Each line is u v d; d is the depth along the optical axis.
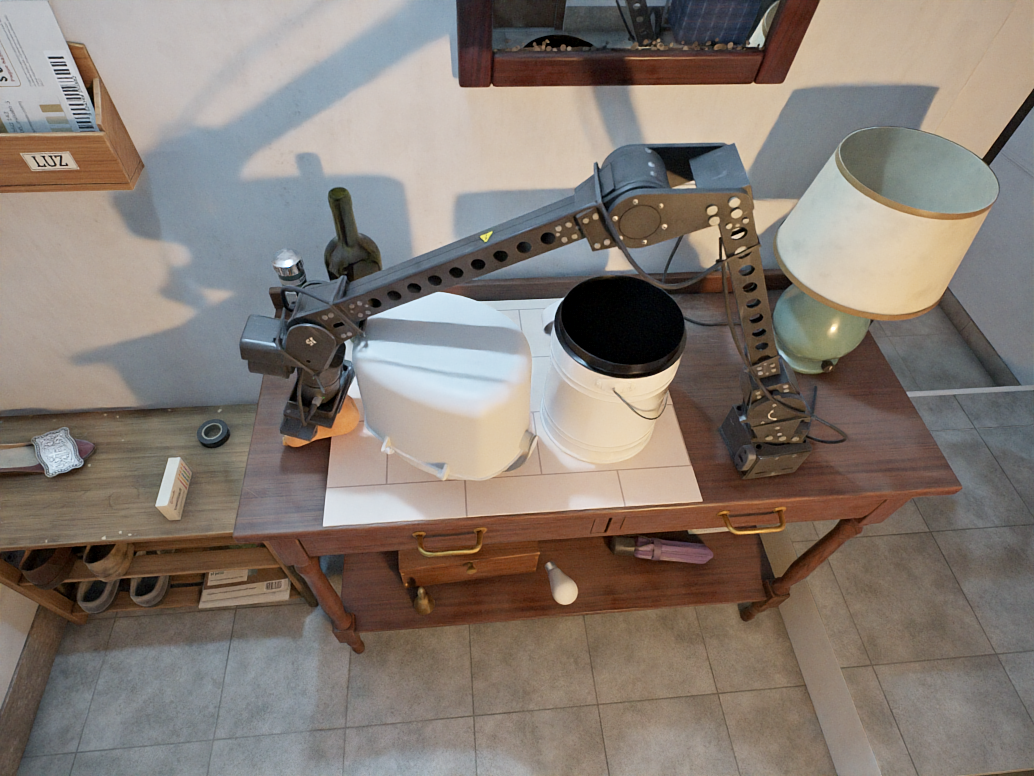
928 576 1.492
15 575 1.304
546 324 0.975
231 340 1.203
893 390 1.044
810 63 0.858
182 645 1.512
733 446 0.946
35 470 1.214
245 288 1.099
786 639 1.568
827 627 1.410
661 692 1.483
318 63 0.801
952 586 1.479
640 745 1.414
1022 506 1.617
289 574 1.388
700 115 0.907
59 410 1.332
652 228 0.576
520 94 0.858
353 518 0.868
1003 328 2.074
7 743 1.320
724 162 0.576
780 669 1.524
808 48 0.841
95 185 0.846
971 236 0.788
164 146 0.873
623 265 1.134
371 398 0.760
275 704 1.440
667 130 0.922
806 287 0.881
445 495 0.894
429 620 1.375
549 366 0.876
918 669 1.361
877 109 0.924
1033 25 0.843
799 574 1.305
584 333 0.939
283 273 0.927
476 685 1.479
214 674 1.475
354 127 0.875
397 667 1.498
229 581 1.523
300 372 0.777
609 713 1.452
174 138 0.865
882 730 1.285
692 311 1.143
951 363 2.157
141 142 0.865
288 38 0.773
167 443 1.281
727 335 1.109
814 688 1.465
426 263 0.665
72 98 0.787
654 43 0.801
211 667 1.484
